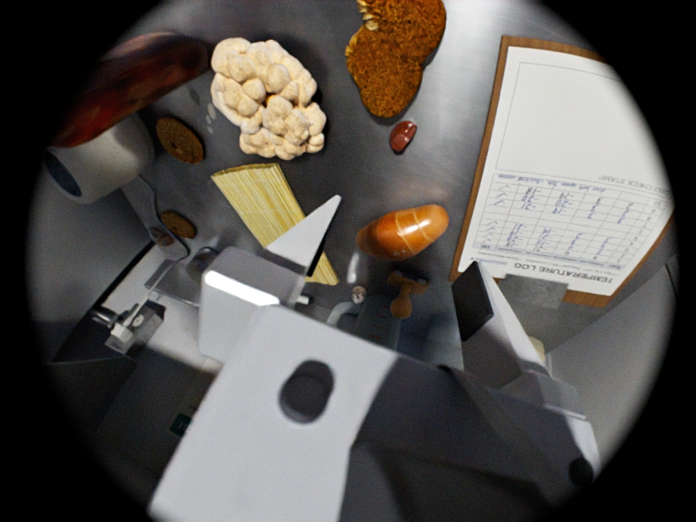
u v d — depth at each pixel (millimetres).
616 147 218
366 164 322
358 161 322
